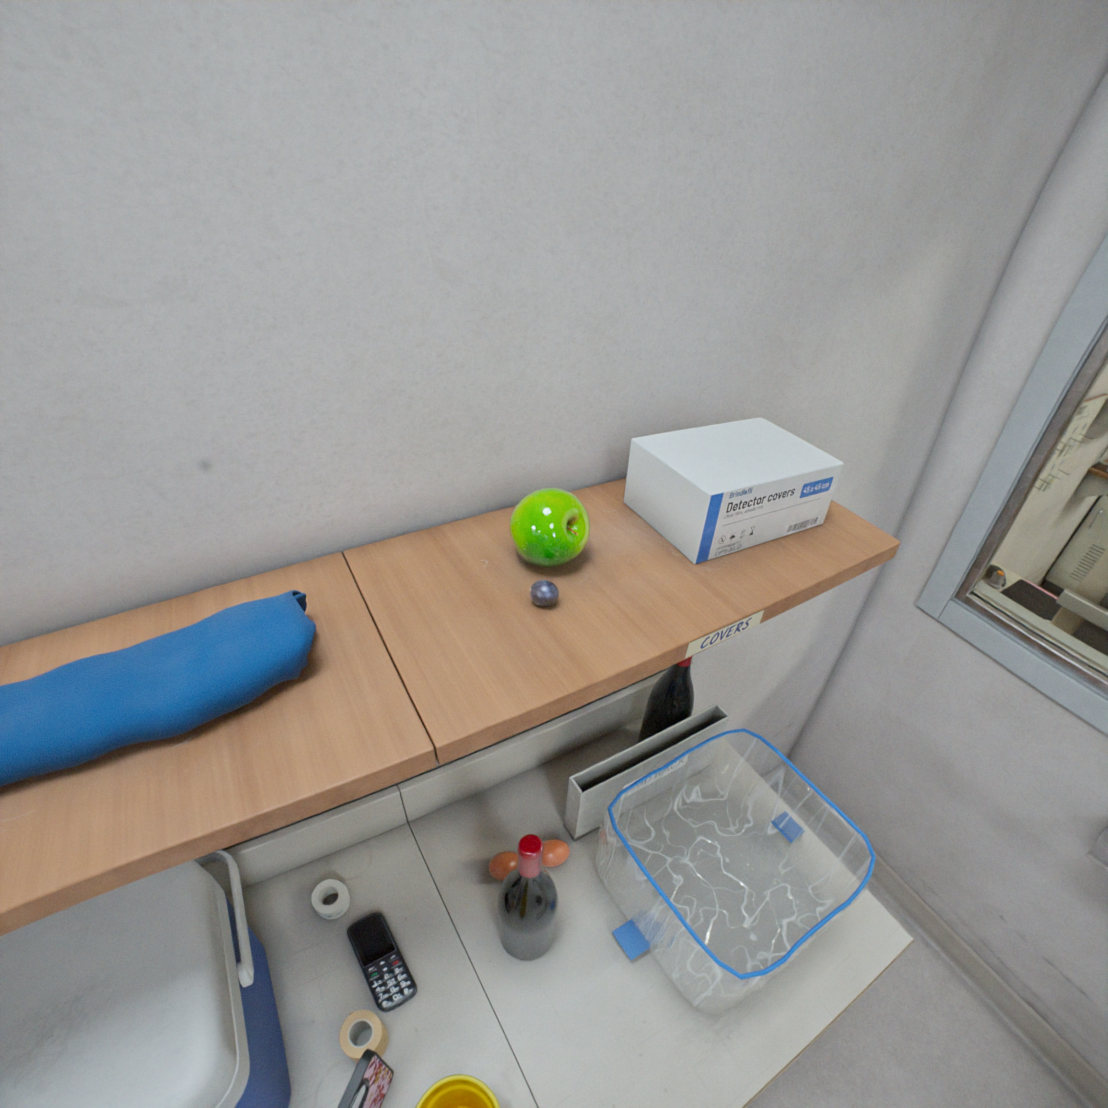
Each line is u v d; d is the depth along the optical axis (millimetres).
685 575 581
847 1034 1333
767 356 768
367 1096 545
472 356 559
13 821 331
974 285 945
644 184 540
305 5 343
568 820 894
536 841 603
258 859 781
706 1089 622
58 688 372
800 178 626
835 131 611
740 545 614
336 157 403
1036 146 817
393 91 395
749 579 579
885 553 640
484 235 496
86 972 484
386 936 754
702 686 1225
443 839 896
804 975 726
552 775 1005
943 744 1362
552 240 530
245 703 414
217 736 400
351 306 475
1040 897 1210
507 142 457
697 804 960
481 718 428
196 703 384
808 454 634
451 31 390
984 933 1361
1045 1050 1295
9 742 337
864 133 634
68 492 432
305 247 429
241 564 553
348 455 551
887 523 1287
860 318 826
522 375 599
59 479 424
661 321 648
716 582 573
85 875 308
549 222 518
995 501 1102
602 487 723
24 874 306
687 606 541
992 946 1348
